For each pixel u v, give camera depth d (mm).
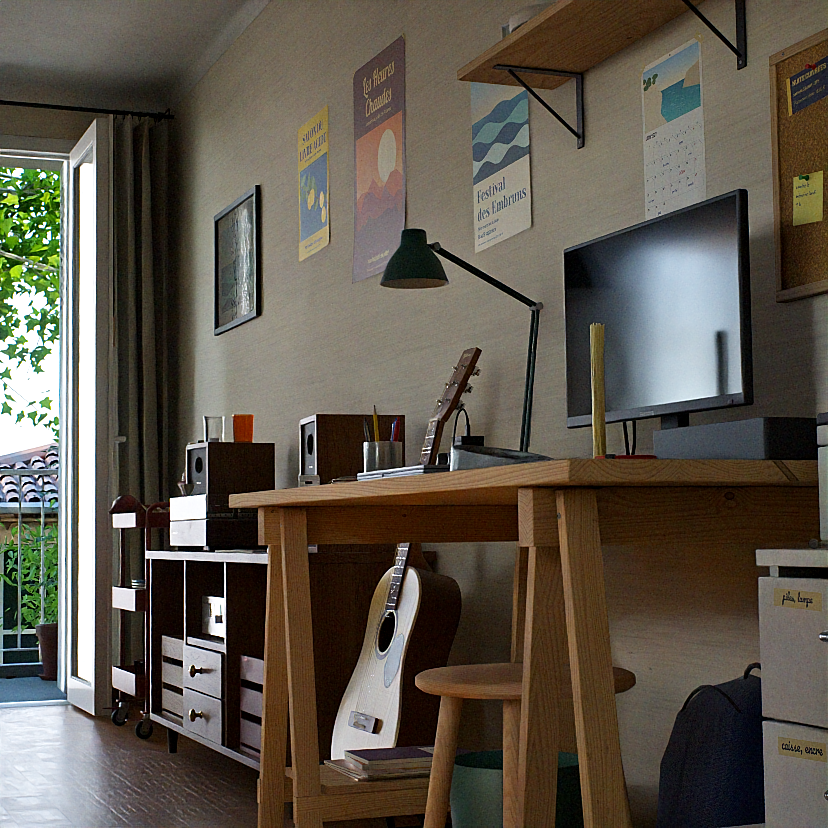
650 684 2913
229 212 5717
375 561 3788
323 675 3729
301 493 2577
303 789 2738
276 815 2942
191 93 6329
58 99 6555
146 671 5255
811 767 1645
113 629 6283
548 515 1834
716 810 2337
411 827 3504
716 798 2344
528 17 2933
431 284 3068
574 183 3228
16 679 7543
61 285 6956
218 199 5903
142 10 5578
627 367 2647
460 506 2989
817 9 2473
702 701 2465
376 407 4287
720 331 2402
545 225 3349
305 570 2828
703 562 2752
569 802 2599
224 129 5839
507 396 3511
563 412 3257
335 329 4619
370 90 4371
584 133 3191
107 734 5386
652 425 2922
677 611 2829
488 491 2058
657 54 2927
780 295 2519
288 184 5078
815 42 2444
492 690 2172
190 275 6293
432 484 2057
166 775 4441
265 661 2922
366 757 2870
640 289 2614
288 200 5075
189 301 6302
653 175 2932
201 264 6129
